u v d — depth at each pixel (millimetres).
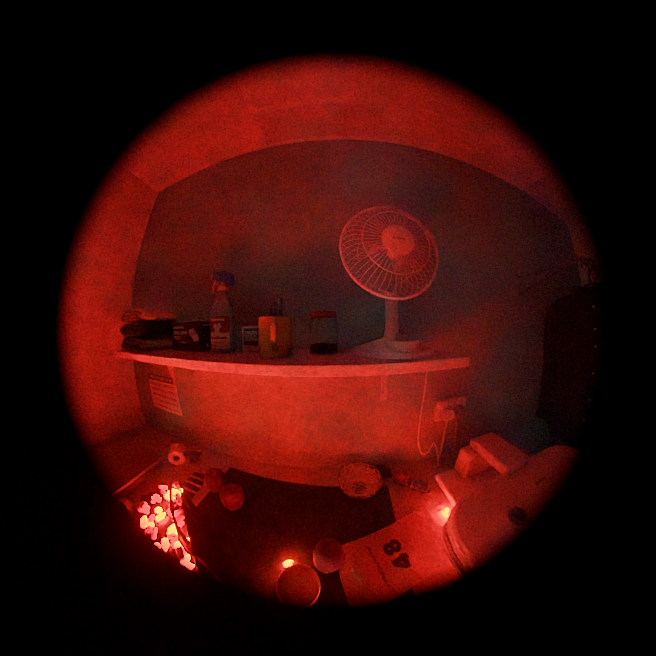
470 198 478
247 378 505
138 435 406
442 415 455
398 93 229
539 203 458
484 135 277
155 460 298
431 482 369
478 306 486
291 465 506
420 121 332
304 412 502
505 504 128
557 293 469
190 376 510
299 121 378
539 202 457
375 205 489
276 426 505
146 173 341
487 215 478
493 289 483
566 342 298
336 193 491
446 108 233
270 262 499
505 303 482
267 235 498
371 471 441
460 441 493
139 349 326
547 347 394
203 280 504
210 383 508
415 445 496
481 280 484
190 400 512
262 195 497
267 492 364
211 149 406
